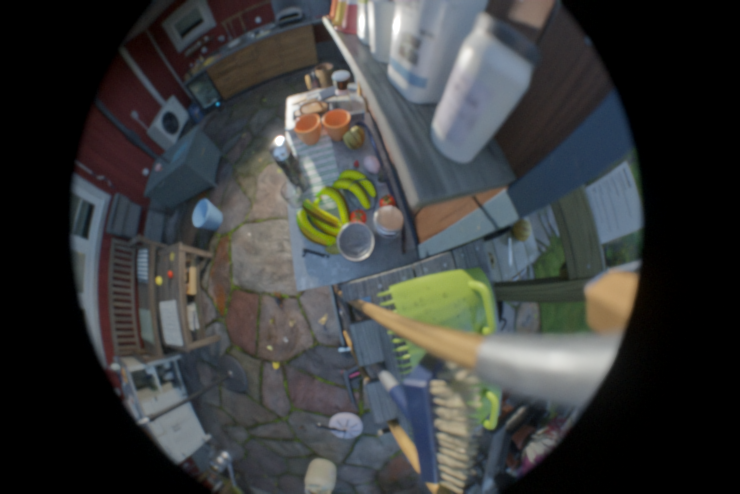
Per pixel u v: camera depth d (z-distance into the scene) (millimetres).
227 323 1152
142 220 1067
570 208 131
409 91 168
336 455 715
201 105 1912
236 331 1135
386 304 324
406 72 151
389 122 168
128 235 749
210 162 1490
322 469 545
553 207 172
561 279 156
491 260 450
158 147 1330
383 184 626
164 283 804
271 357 1080
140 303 727
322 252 566
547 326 968
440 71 134
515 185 147
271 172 1620
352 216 561
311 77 2217
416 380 111
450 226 332
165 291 783
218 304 1201
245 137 1826
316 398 969
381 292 339
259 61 1784
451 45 102
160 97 1082
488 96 77
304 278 539
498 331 288
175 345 643
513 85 58
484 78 69
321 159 676
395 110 175
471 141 120
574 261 125
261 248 1376
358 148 695
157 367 611
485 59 59
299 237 582
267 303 1231
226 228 1440
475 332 257
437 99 175
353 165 668
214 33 1146
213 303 1197
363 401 965
